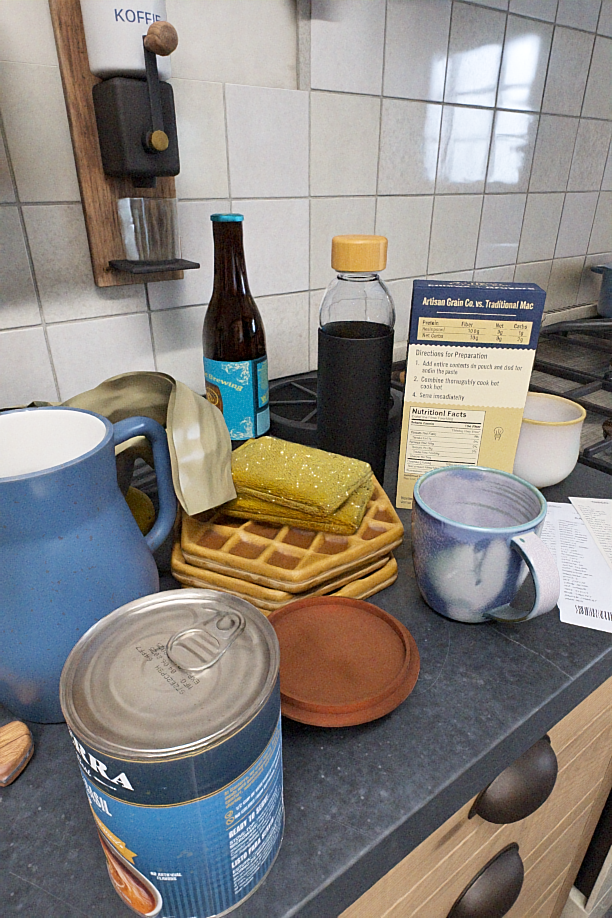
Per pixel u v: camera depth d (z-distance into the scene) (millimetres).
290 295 845
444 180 939
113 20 515
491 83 921
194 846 219
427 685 358
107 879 259
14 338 647
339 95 772
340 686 312
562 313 1247
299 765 309
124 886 241
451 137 914
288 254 816
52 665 292
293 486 399
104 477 295
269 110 723
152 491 540
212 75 677
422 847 393
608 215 1260
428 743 321
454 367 475
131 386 360
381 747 319
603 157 1171
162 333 749
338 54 749
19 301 636
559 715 373
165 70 554
